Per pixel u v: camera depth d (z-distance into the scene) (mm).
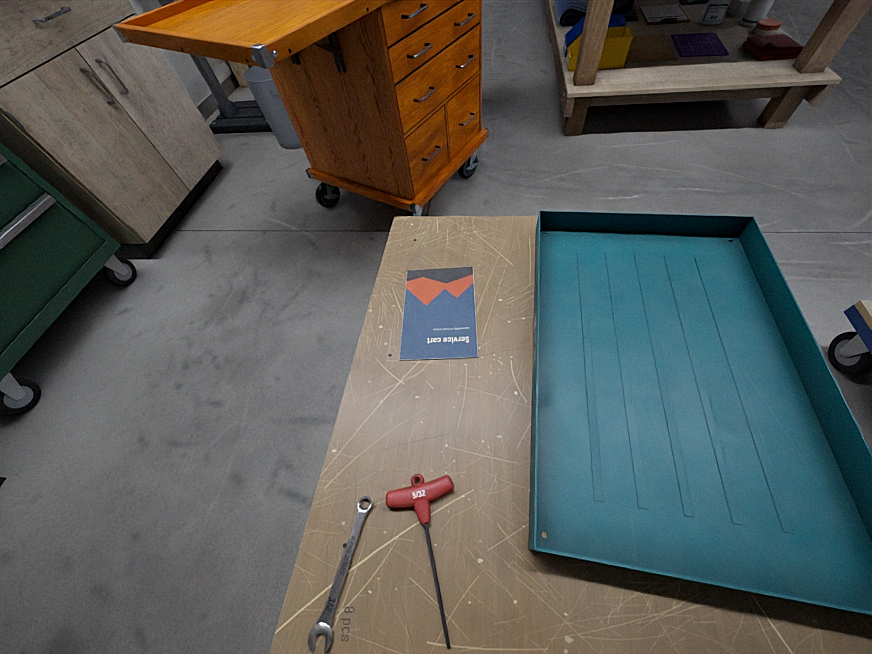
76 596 880
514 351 589
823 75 1487
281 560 880
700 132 1749
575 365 561
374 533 458
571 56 1801
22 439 1146
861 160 1514
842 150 1564
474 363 584
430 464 500
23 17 1088
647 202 1496
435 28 1075
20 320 1138
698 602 389
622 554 417
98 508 997
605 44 1638
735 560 404
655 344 567
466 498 470
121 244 1535
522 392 547
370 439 529
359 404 563
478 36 1282
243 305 1387
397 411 550
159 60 1529
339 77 1090
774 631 370
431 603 411
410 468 499
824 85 1495
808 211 1376
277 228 1645
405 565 435
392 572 432
